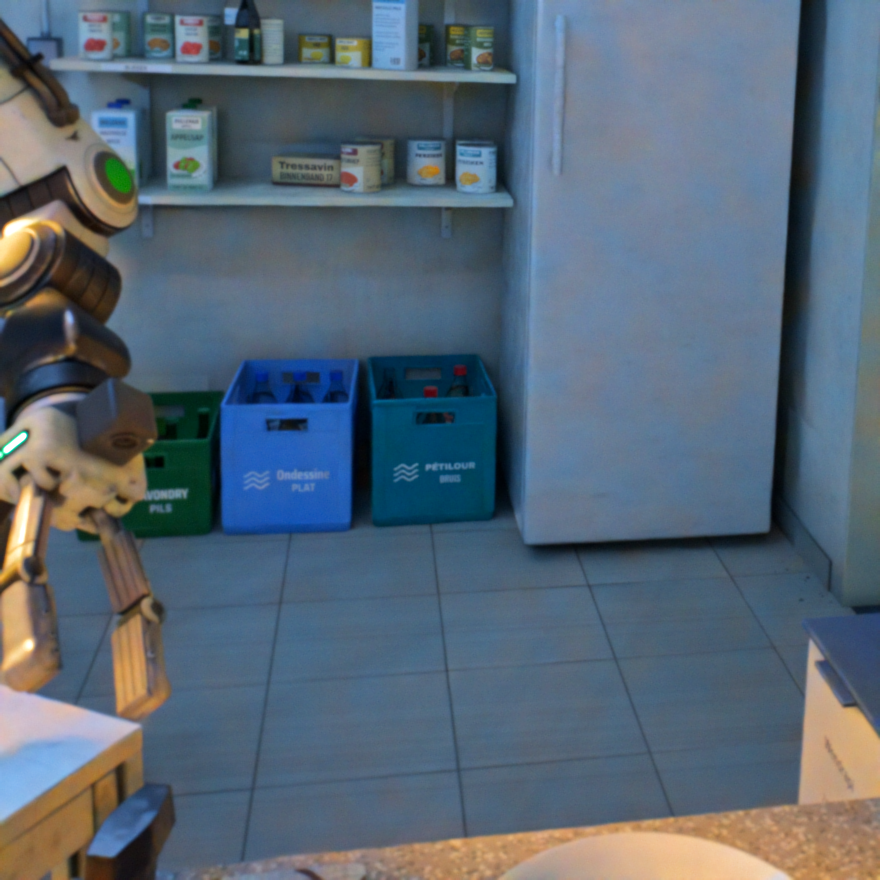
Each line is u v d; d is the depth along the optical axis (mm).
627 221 2911
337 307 3464
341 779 2142
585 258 2904
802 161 3122
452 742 2262
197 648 2544
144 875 496
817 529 3003
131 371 3372
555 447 2963
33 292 576
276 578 2861
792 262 3192
